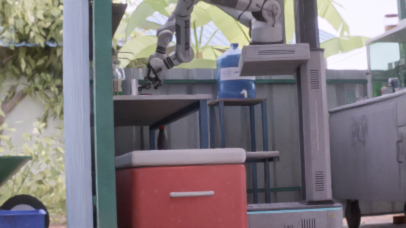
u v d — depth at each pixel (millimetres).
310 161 3308
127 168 2536
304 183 3400
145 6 8491
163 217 2367
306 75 3347
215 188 2420
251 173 4976
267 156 4322
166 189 2379
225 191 2427
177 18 3174
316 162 3302
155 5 8308
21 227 3265
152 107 3489
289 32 7481
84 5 2297
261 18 3248
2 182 4074
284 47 3240
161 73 3323
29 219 3279
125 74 4835
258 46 3243
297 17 3451
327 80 5157
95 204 2229
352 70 5248
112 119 2211
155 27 8597
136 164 2369
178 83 4896
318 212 3181
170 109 3626
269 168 5035
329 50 7587
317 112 3325
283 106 5085
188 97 3182
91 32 3798
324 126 3321
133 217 2357
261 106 4651
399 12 5341
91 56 4535
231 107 4991
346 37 7593
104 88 2215
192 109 3355
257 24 3290
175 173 2392
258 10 3220
